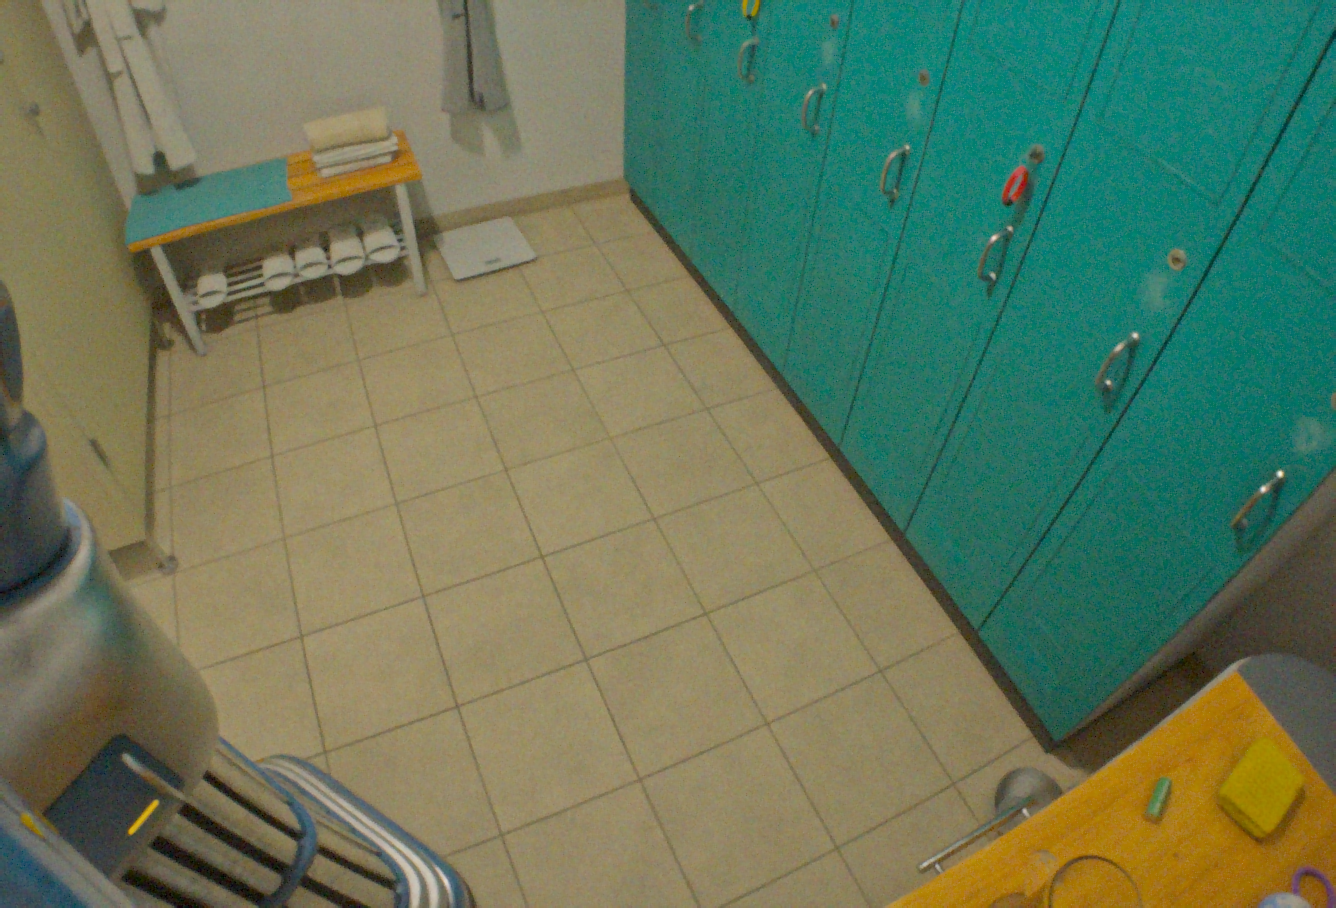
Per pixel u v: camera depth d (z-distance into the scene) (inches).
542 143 107.03
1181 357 40.77
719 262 93.24
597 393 89.77
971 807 60.52
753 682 67.43
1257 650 60.62
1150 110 37.49
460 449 83.12
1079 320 47.12
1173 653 56.05
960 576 66.95
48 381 52.92
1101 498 49.56
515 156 106.67
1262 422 36.92
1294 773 28.08
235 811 30.44
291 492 77.95
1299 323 33.42
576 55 99.51
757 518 79.27
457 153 102.44
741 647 69.64
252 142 88.33
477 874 55.34
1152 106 37.29
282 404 86.10
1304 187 31.07
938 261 58.00
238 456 80.67
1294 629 56.63
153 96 73.22
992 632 64.84
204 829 29.74
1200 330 39.07
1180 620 45.52
